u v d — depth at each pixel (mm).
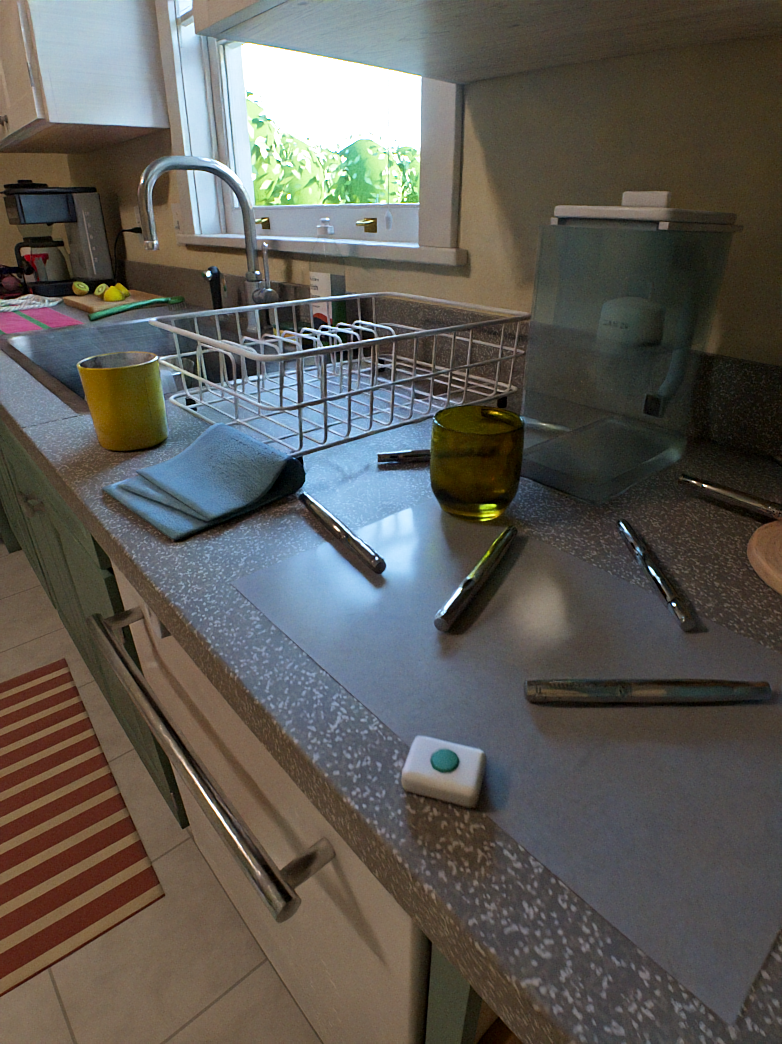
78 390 1367
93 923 1005
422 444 659
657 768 276
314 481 567
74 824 1177
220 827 445
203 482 528
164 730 526
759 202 581
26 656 1631
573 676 332
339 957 537
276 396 823
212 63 1342
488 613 383
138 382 603
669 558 447
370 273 1066
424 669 336
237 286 1410
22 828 1163
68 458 616
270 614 380
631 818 252
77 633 1364
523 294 836
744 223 598
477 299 902
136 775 1292
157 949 974
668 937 208
